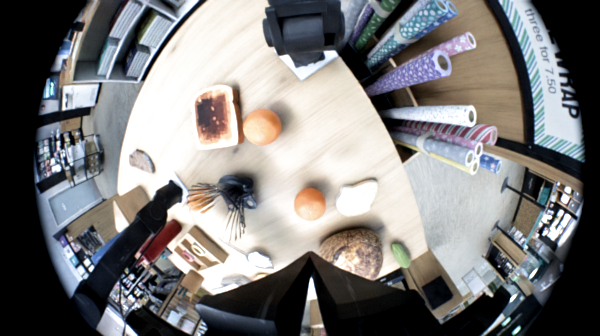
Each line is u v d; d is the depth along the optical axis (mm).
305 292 64
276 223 324
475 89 224
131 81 632
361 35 390
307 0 67
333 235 313
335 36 101
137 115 241
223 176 270
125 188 338
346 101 238
